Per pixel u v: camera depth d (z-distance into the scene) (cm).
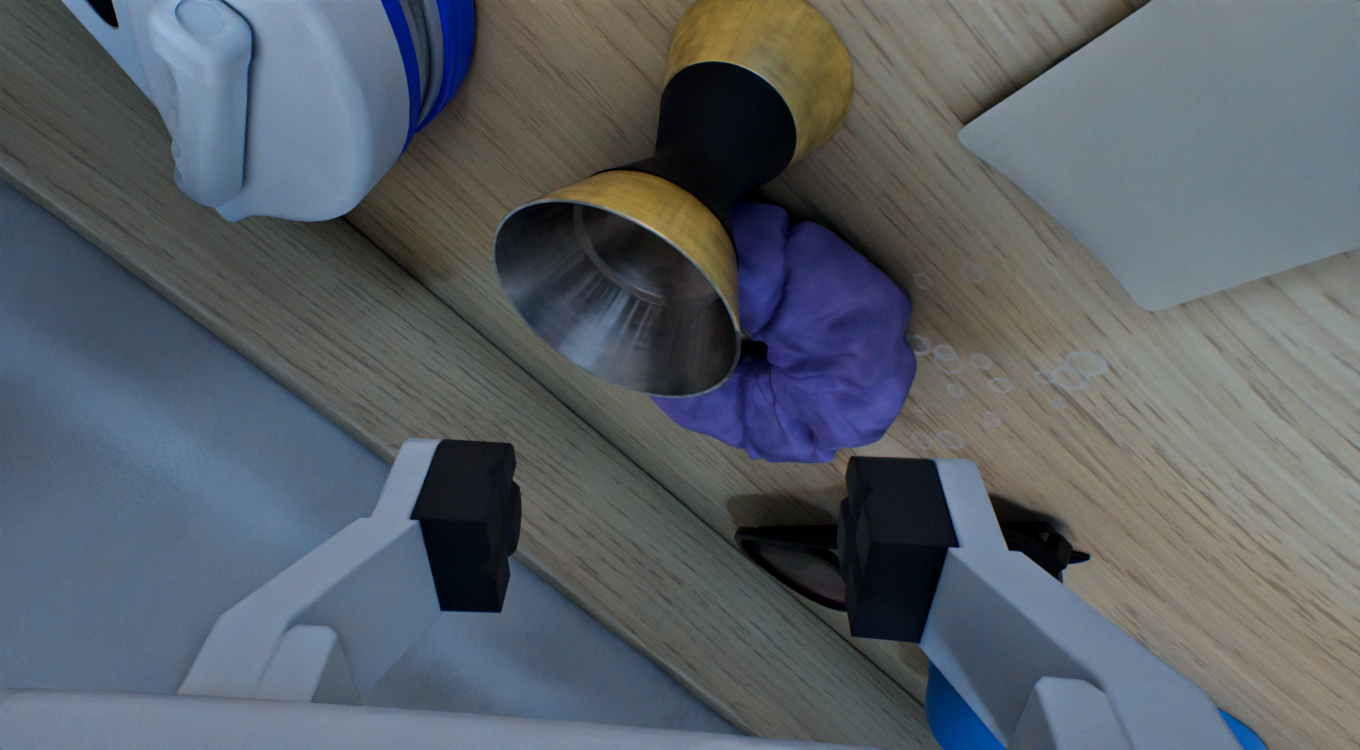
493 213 31.2
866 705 45.6
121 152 32.6
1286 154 16.9
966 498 10.3
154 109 33.5
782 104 19.3
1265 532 25.8
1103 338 22.8
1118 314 22.1
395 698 35.3
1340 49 15.6
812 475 34.7
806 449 28.5
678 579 41.2
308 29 19.6
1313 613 27.7
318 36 19.7
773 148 19.6
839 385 25.5
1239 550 26.8
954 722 37.6
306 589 9.6
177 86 21.1
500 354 38.8
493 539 11.0
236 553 33.4
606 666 40.4
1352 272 19.1
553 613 39.6
